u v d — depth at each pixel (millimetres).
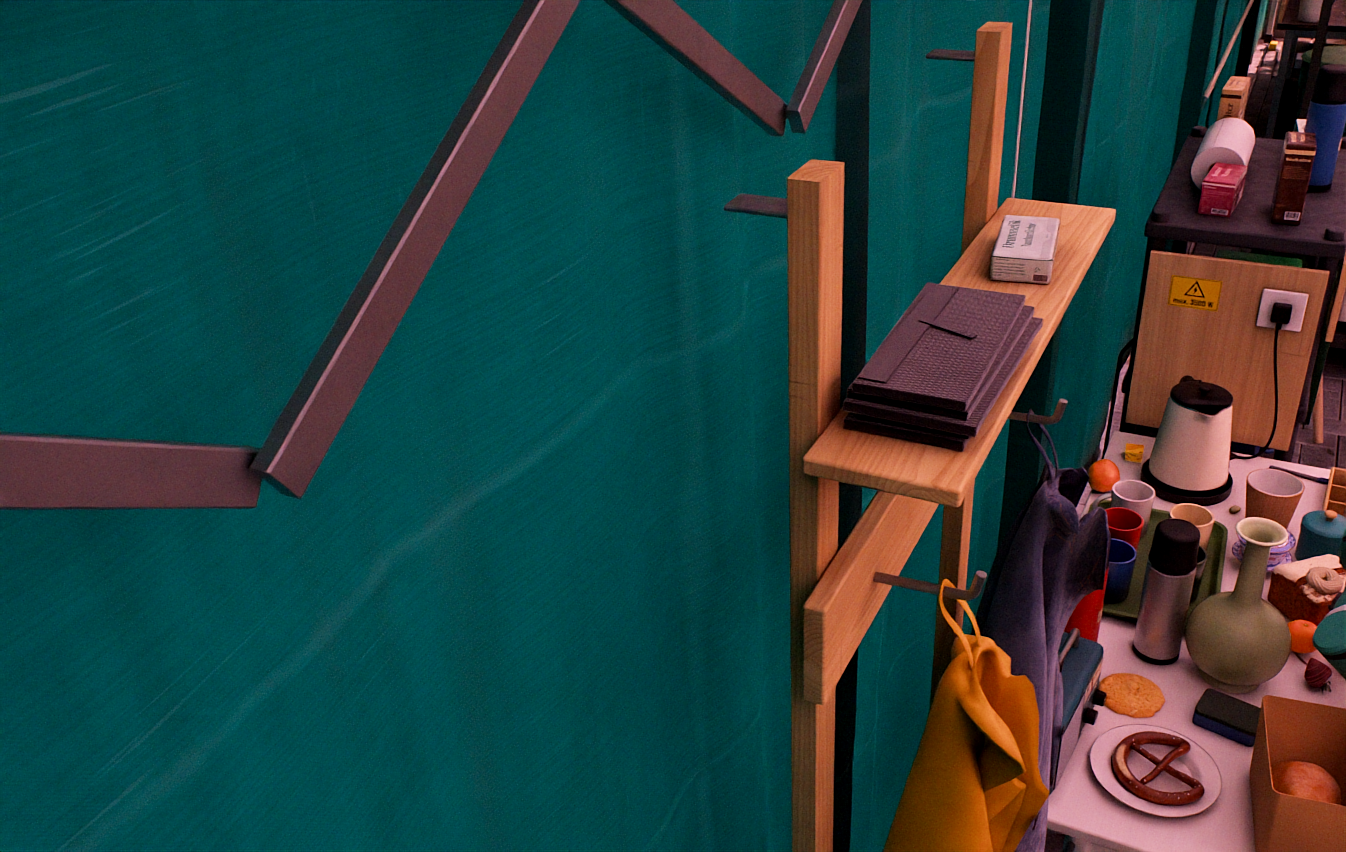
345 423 685
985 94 1193
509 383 801
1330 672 1967
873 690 1866
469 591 826
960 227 1762
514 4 714
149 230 529
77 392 507
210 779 616
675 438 1026
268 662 647
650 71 868
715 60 828
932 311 966
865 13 1178
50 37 455
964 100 1659
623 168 881
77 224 492
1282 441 2582
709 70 823
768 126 936
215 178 561
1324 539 2214
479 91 587
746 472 1127
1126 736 1891
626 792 1081
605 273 882
